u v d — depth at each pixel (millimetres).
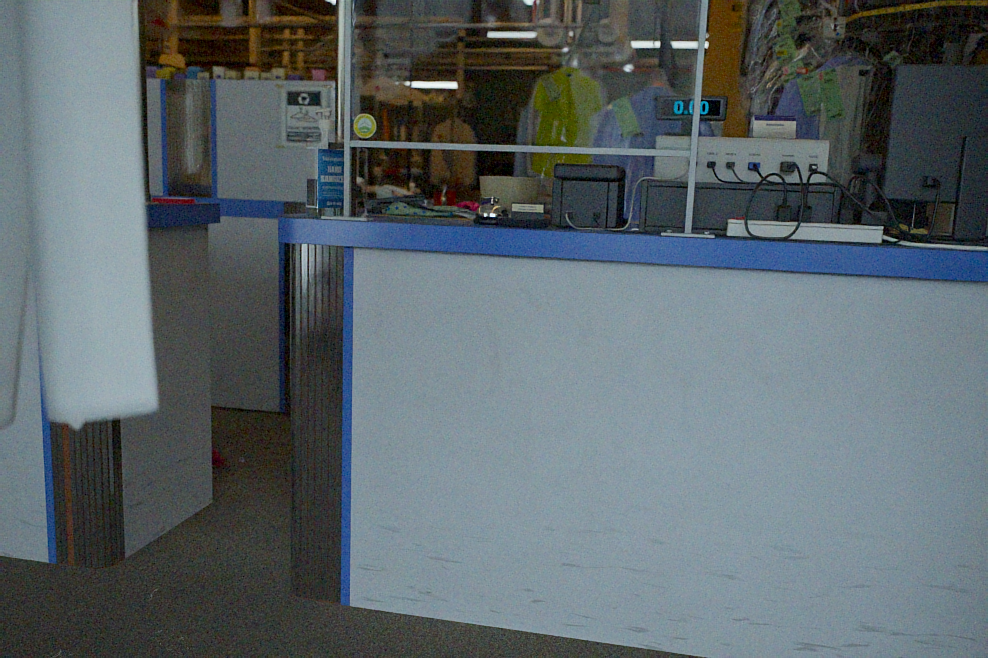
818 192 1873
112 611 2090
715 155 1980
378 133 9804
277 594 2204
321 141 3932
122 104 717
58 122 712
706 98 1988
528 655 1965
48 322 747
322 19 5785
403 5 9940
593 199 1963
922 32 3576
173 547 2454
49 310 744
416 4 9854
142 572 2296
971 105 1794
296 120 3942
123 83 715
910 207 2113
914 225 2118
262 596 2191
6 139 770
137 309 745
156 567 2328
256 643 1972
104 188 721
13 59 766
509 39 7206
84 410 748
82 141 713
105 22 703
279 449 3354
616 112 4015
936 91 1804
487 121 12877
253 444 3403
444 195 9116
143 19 2308
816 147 1932
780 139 1951
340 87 2204
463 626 2082
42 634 1976
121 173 724
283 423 3702
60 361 745
